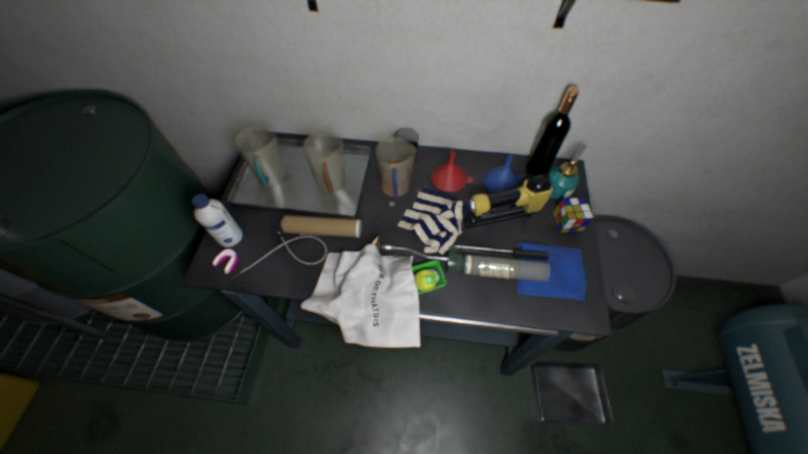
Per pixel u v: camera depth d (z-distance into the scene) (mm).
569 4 797
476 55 959
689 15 816
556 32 883
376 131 1238
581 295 967
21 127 1104
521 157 1234
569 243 1066
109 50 1087
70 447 1537
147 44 1053
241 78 1117
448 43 940
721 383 1600
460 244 1064
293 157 1228
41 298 1508
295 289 993
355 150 1239
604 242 1371
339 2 885
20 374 1684
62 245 925
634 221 1496
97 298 1158
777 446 1148
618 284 1275
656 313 1834
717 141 1102
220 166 1519
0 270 1326
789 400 1153
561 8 831
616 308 1225
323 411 1608
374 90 1095
